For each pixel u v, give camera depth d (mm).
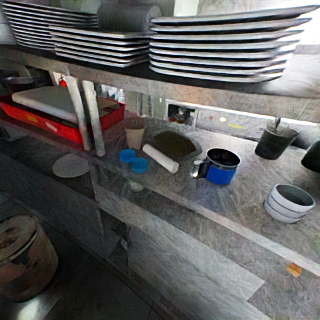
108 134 839
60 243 1578
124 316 1232
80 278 1382
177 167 624
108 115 834
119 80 428
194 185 574
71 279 1379
